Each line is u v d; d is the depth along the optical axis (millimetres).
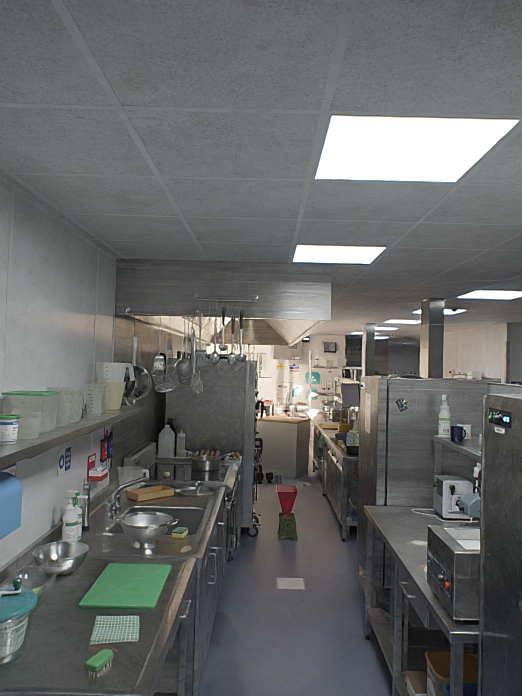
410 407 3903
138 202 2580
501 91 1456
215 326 3952
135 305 4028
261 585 4655
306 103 1553
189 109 1607
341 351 13689
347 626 3968
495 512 1892
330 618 4085
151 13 1169
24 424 2530
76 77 1443
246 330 10300
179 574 2546
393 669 2974
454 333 11064
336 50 1284
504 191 2276
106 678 1703
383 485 3887
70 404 2822
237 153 1940
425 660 3123
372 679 3307
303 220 2822
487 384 3903
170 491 3999
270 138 1802
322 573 4959
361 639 3785
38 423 2582
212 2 1127
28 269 2574
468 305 6449
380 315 8043
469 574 2108
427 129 1708
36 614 2113
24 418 2561
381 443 3896
